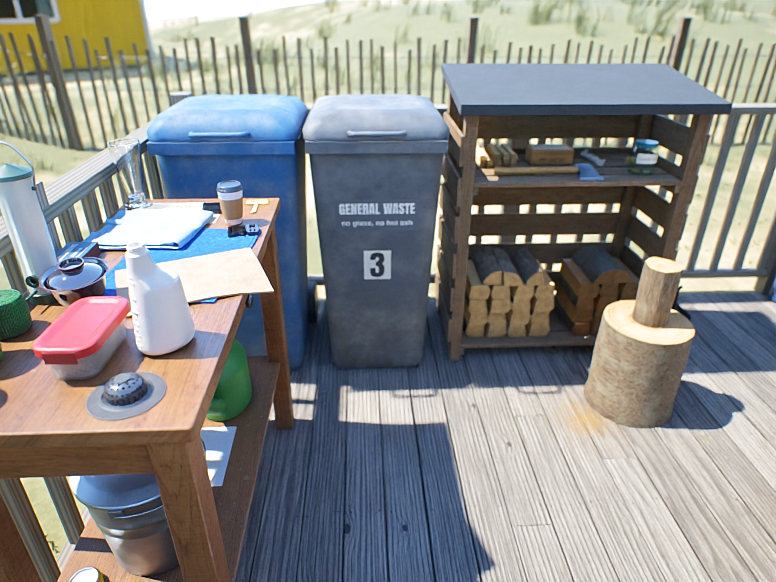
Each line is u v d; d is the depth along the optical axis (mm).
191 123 1759
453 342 2317
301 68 4975
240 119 1768
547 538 1598
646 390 1934
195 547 927
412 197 1922
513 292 2307
